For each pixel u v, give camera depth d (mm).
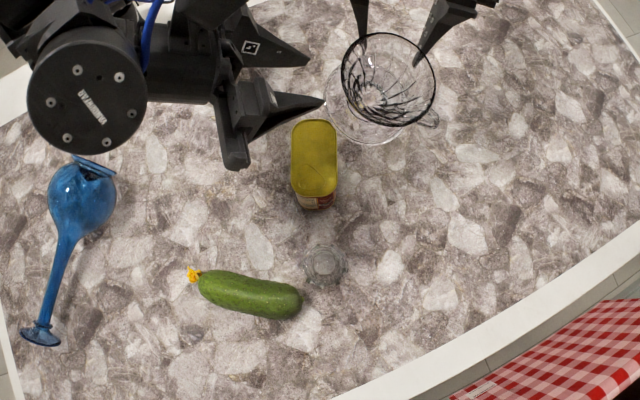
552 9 663
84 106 167
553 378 563
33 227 531
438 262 525
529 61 623
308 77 605
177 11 200
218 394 472
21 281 506
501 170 564
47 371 469
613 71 626
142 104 184
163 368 479
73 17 161
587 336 649
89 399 461
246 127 259
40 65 145
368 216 543
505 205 549
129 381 472
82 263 517
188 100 263
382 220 542
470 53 624
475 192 554
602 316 692
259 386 476
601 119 594
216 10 204
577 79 616
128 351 484
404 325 501
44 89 151
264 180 556
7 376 1072
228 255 526
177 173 558
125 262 520
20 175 556
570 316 1164
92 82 163
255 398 471
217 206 545
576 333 695
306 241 532
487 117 589
